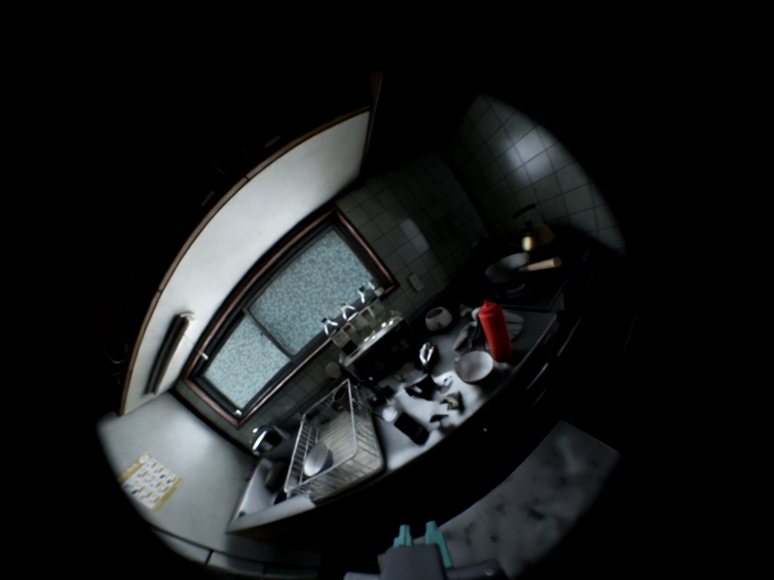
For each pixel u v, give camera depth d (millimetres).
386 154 503
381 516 427
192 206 208
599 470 91
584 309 304
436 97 282
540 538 91
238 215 300
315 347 791
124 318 227
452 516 510
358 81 150
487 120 261
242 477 683
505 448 438
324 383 805
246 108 146
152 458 351
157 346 354
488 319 275
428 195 596
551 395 410
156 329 312
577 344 362
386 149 455
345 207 569
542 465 164
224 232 310
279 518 333
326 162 330
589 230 262
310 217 563
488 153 368
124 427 308
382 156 505
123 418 320
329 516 367
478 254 732
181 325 403
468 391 336
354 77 143
